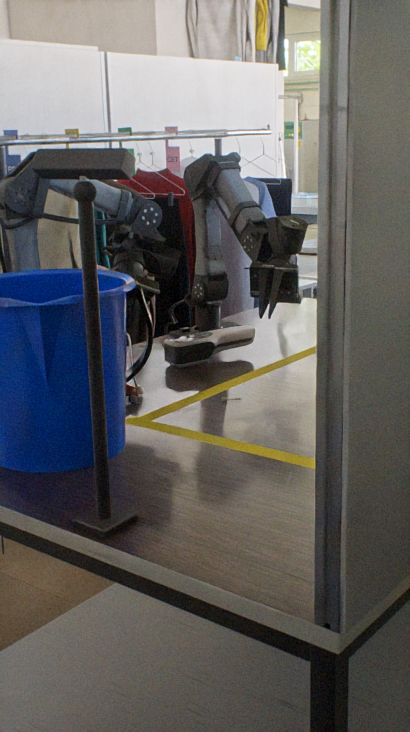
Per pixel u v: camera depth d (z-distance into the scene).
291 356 1.908
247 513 1.142
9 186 1.570
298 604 0.923
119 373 1.327
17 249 1.620
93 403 1.068
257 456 1.337
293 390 1.665
